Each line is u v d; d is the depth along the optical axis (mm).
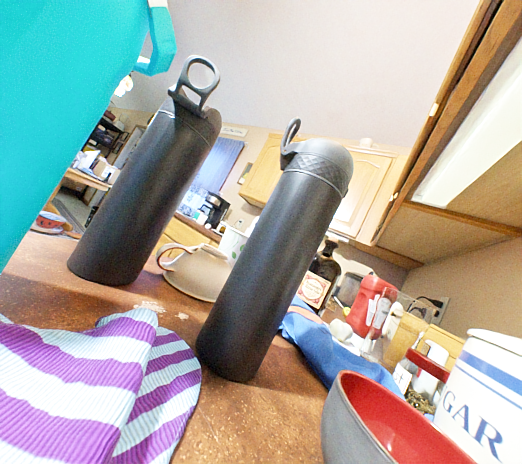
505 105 253
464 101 296
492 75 264
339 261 1677
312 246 166
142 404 100
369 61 1438
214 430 109
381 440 133
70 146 116
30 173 103
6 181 96
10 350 87
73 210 3288
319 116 1989
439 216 634
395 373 286
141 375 87
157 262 252
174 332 166
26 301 127
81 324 132
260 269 157
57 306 136
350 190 1497
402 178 547
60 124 105
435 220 668
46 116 98
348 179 178
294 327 279
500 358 139
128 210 185
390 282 1482
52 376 83
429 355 335
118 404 74
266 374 180
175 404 108
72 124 110
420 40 1220
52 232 2125
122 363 86
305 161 170
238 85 2280
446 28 1130
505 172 384
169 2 1998
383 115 1650
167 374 122
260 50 1833
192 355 151
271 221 166
